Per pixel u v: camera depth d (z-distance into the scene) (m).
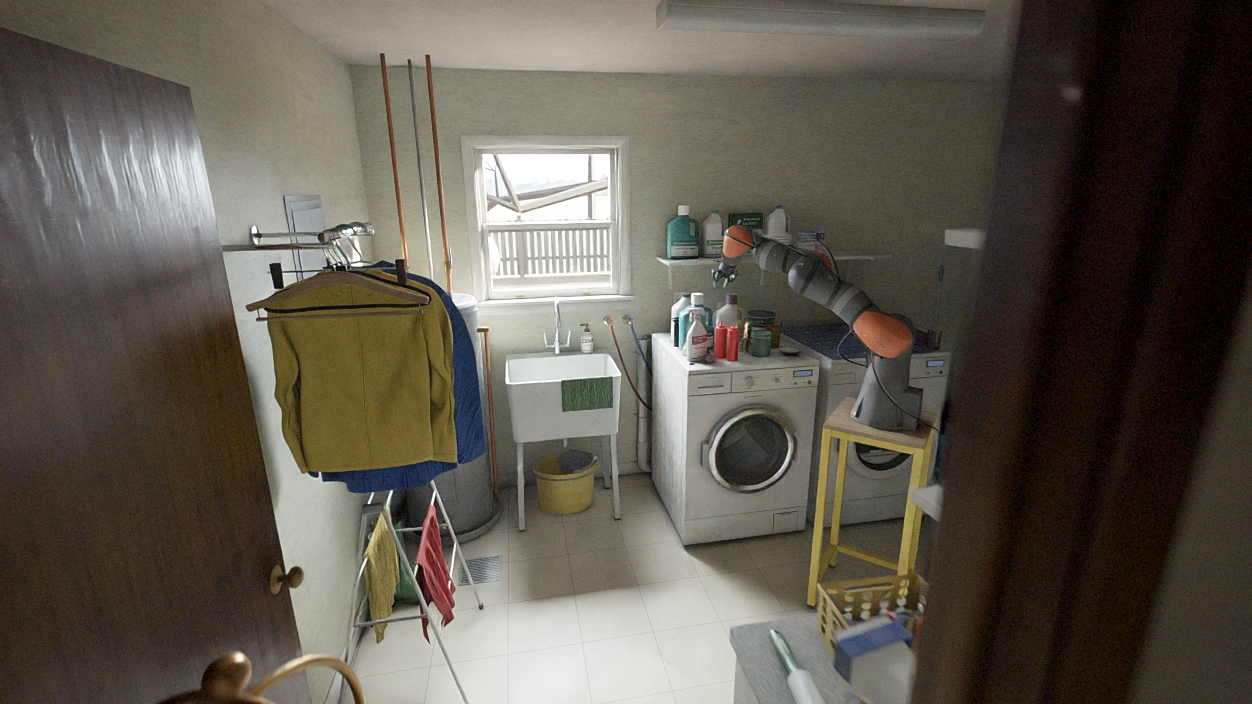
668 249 3.293
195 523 1.065
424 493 3.019
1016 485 0.403
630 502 3.453
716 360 2.876
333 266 1.413
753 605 2.595
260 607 1.296
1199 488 0.376
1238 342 0.348
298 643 1.490
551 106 3.118
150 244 0.984
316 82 2.367
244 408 1.280
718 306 3.255
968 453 0.451
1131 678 0.391
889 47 2.626
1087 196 0.346
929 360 2.976
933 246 3.792
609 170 3.338
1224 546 0.396
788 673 1.125
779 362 2.833
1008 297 0.393
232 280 1.559
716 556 2.941
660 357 3.249
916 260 3.796
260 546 1.314
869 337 2.223
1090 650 0.382
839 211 3.600
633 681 2.203
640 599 2.640
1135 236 0.320
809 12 1.968
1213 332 0.323
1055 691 0.394
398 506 3.319
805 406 2.912
